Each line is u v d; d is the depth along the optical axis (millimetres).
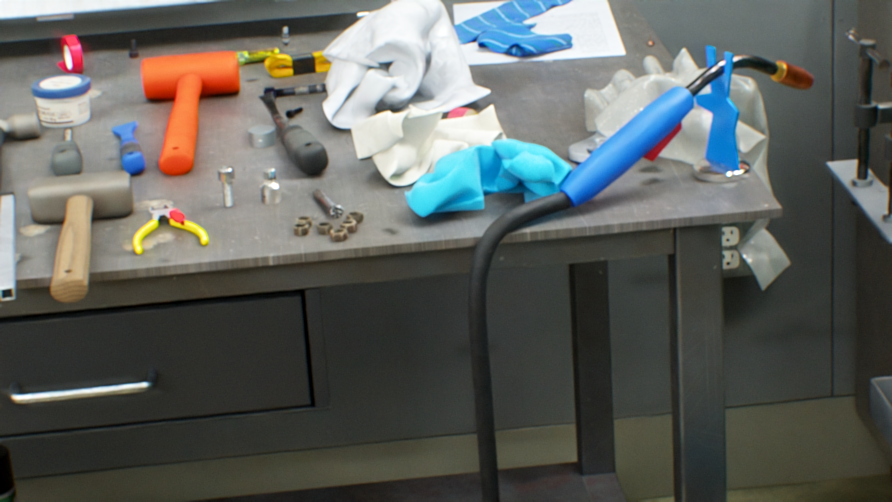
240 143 2506
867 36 3184
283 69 2746
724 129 2285
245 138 2522
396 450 3470
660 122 2228
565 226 2191
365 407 3437
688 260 2267
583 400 3161
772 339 3468
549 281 3394
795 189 3381
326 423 3440
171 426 3415
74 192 2276
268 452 3448
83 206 2252
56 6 2859
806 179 3377
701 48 3285
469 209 2228
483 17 2944
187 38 2948
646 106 2244
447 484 3204
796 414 3520
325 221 2219
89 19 3173
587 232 2190
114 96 2713
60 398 2208
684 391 2320
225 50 2880
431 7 2552
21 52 2932
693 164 2342
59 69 2843
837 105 3339
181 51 2889
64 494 3437
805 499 3514
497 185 2269
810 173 3374
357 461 3469
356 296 3369
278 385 2267
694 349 2304
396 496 3178
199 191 2358
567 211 2231
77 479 3430
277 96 2647
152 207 2298
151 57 2870
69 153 2404
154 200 2340
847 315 3467
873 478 3567
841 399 3519
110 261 2176
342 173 2385
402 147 2332
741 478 3551
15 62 2887
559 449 3499
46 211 2280
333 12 3207
